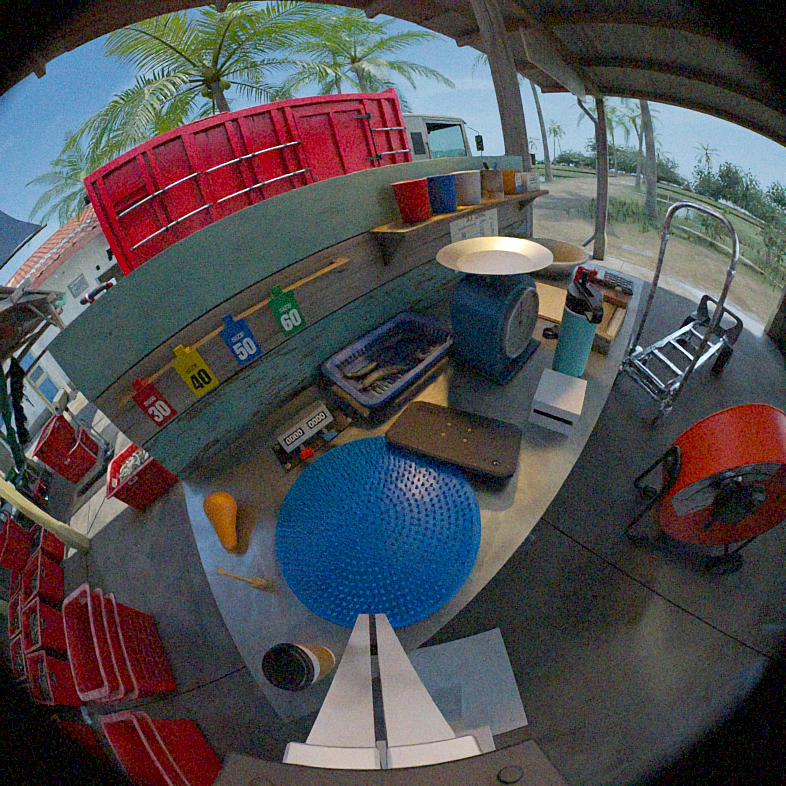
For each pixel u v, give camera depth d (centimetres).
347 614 26.6
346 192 51.3
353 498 37.6
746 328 118.9
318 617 28.8
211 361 48.6
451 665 60.6
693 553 50.3
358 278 63.9
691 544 54.1
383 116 232.1
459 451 40.8
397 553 31.0
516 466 37.3
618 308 62.7
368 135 234.9
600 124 155.1
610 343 50.6
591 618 57.9
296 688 14.8
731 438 35.5
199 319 43.7
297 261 53.2
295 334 60.1
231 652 68.4
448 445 42.1
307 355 63.9
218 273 42.6
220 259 41.7
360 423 55.9
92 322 28.6
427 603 26.4
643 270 234.3
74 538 94.6
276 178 203.2
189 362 39.9
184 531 121.8
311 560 32.3
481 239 55.1
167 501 140.2
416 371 56.5
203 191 162.6
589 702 29.2
